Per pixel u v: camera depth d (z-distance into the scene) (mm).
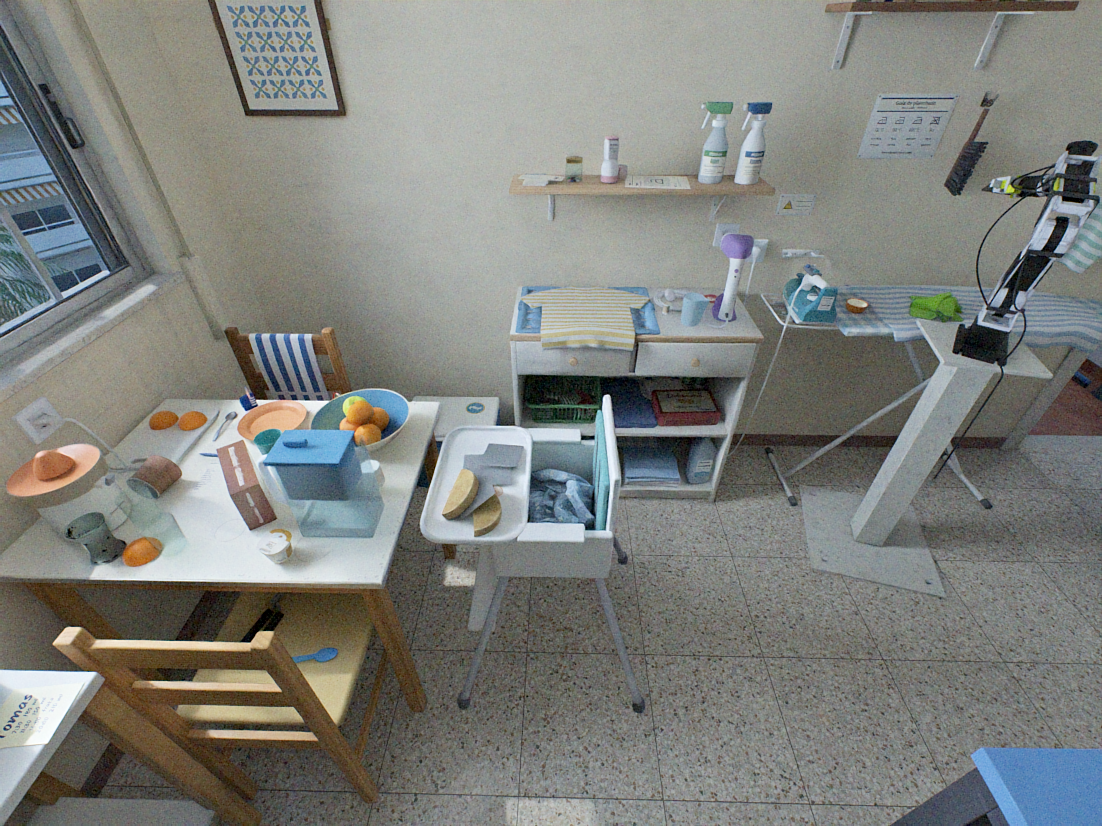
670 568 1955
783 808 1358
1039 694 1587
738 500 2233
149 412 1549
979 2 1332
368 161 1760
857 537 2025
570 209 1845
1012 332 1577
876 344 2164
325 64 1582
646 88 1609
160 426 1457
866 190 1783
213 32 1545
